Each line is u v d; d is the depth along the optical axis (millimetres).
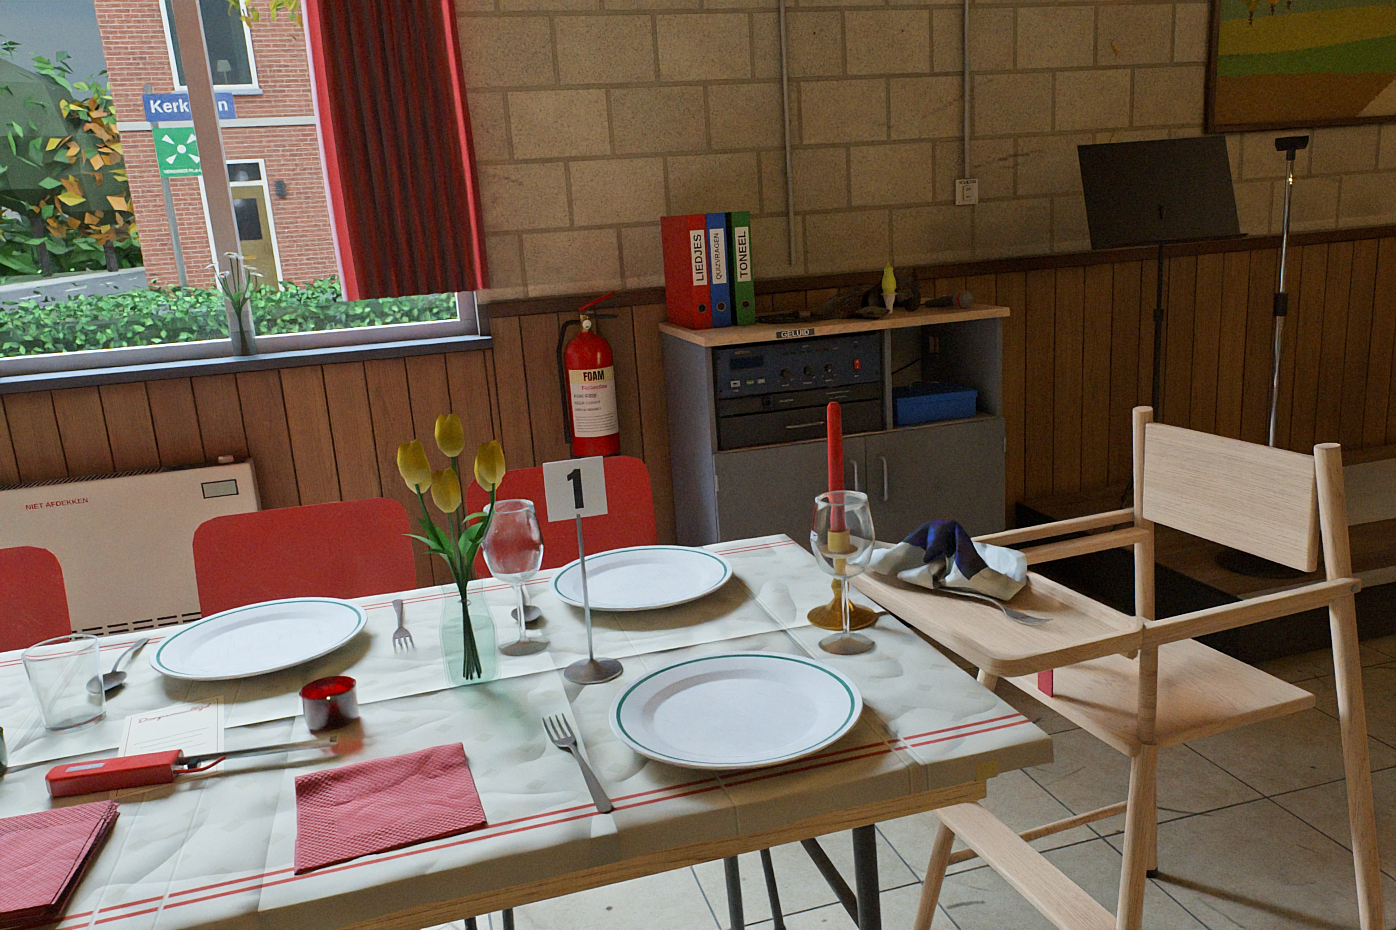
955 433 3073
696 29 3142
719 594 1512
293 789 1056
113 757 1150
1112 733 1406
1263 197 3818
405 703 1231
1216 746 2441
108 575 2884
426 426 3154
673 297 3148
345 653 1390
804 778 1012
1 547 2798
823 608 1401
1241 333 3905
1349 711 1458
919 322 2959
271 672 1345
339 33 2771
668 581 1554
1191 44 3610
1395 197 3979
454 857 923
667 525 3433
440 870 905
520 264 3142
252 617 1503
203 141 2933
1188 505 1628
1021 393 3699
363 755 1115
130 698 1297
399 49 2825
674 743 1077
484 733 1145
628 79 3117
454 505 1154
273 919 870
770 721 1110
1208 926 1859
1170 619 1317
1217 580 2901
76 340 5218
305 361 2973
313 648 1392
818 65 3267
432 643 1404
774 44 3216
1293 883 1957
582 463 1225
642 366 3300
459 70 2940
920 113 3392
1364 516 3327
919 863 2082
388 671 1324
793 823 1035
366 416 3100
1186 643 1663
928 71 3369
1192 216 3283
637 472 2159
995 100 3454
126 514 2865
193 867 937
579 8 3039
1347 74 3797
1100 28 3505
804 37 3237
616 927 1954
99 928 862
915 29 3330
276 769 1098
